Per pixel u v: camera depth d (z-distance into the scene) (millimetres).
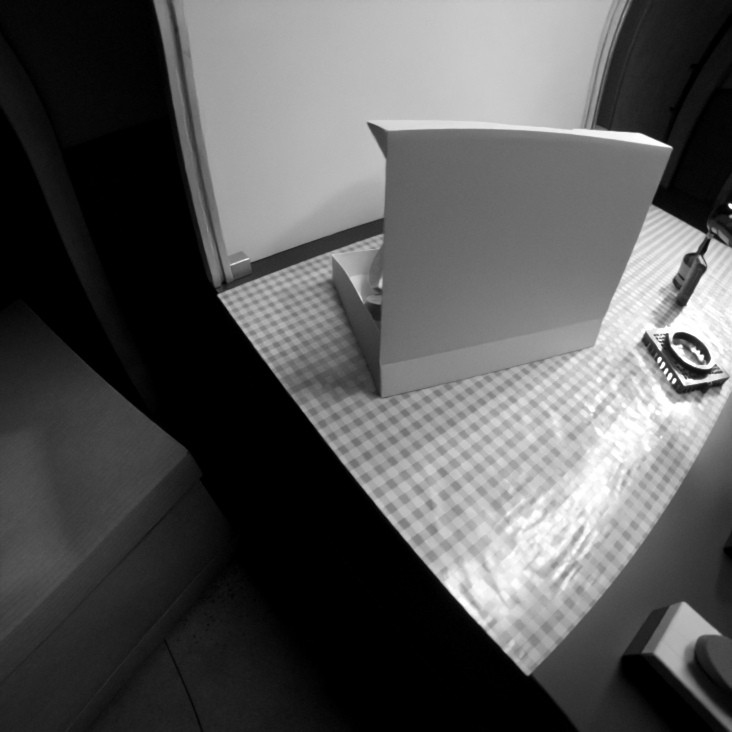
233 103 585
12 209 3251
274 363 608
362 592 1067
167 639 929
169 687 836
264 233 782
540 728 456
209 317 1429
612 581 367
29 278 2260
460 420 535
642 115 2229
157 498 748
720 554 373
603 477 464
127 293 1179
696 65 2198
